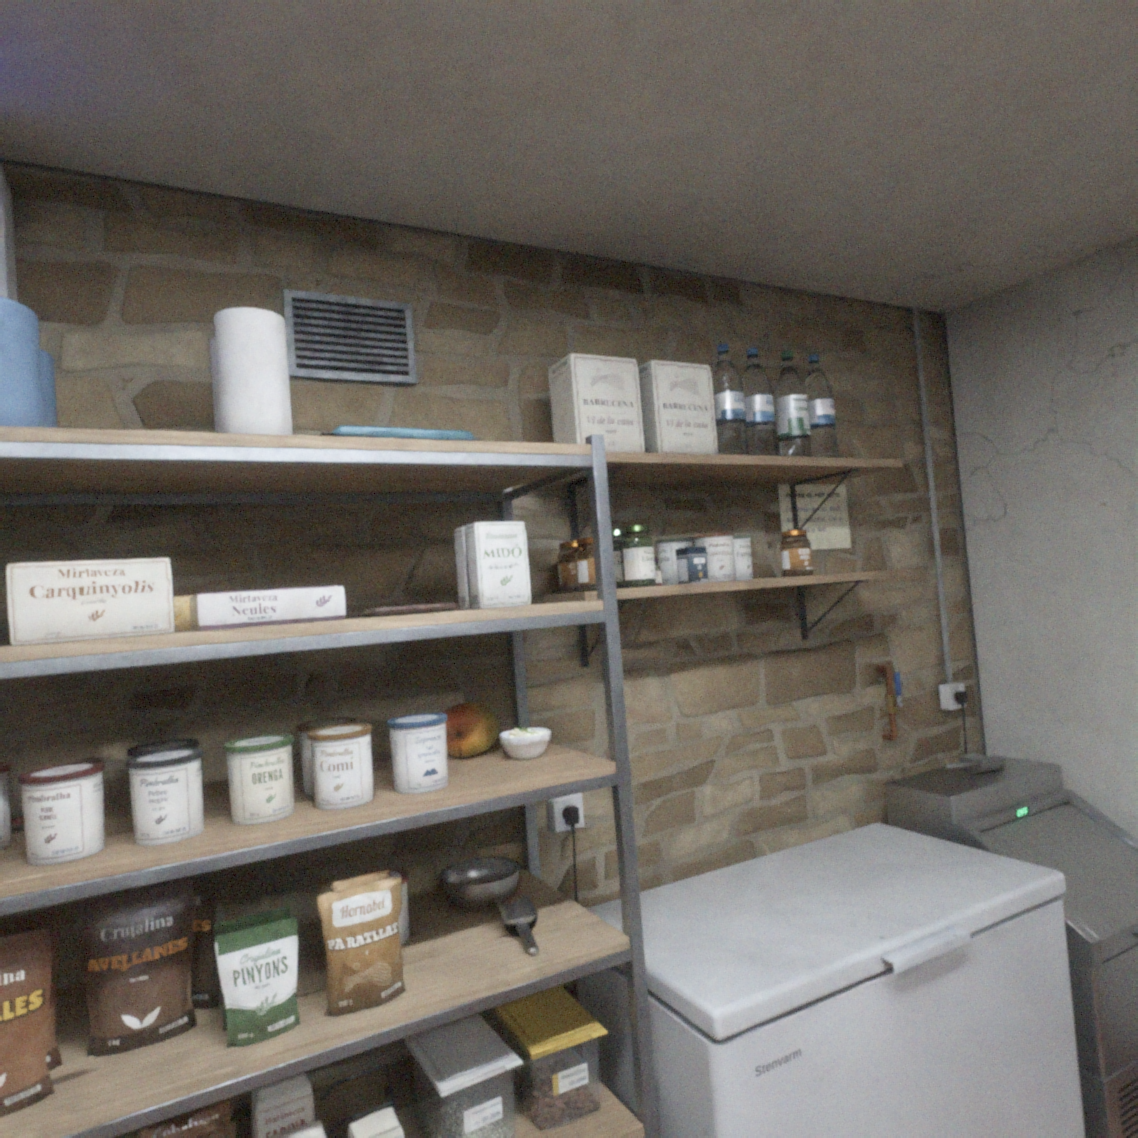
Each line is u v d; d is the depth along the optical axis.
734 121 1.588
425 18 1.248
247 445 1.235
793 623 2.445
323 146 1.566
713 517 2.311
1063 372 2.516
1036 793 2.460
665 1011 1.534
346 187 1.722
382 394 1.869
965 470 2.835
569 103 1.490
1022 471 2.651
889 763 2.594
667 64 1.401
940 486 2.810
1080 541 2.498
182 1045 1.236
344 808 1.306
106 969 1.228
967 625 2.827
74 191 1.587
